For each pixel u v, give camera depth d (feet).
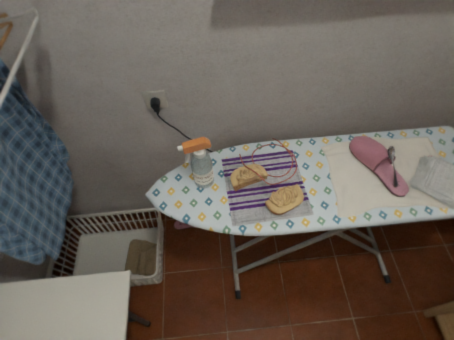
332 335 5.103
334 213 3.148
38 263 3.306
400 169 3.430
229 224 3.103
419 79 3.910
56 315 3.141
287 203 3.089
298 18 3.056
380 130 4.736
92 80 3.447
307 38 3.256
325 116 4.338
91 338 3.019
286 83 3.755
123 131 4.202
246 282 5.602
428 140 3.649
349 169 3.442
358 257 5.817
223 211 3.184
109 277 3.343
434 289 5.474
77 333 3.046
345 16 3.086
